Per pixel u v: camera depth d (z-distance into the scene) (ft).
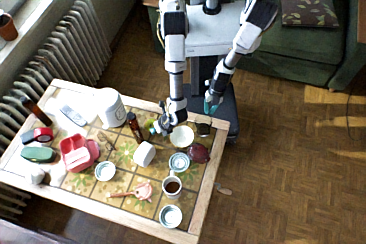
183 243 3.654
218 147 4.300
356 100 7.052
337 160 6.307
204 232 5.723
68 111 4.733
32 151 4.296
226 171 6.336
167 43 2.883
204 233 5.714
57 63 5.520
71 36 5.722
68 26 5.682
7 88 5.091
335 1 6.824
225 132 4.420
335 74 6.562
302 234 5.594
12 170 4.320
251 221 5.774
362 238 5.493
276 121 6.892
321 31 6.289
